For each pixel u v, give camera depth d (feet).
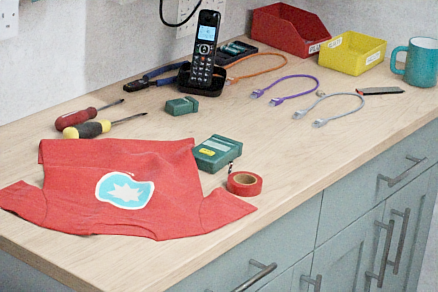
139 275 4.901
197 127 6.477
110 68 6.929
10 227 5.187
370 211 7.027
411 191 7.554
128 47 7.012
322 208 6.357
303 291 6.553
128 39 6.982
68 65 6.568
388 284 7.914
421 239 8.110
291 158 6.200
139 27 7.036
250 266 5.819
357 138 6.549
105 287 4.784
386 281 7.853
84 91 6.787
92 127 6.141
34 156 5.915
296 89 7.200
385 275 7.789
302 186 5.883
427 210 7.990
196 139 6.318
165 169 5.771
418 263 8.252
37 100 6.440
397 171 7.184
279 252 6.068
